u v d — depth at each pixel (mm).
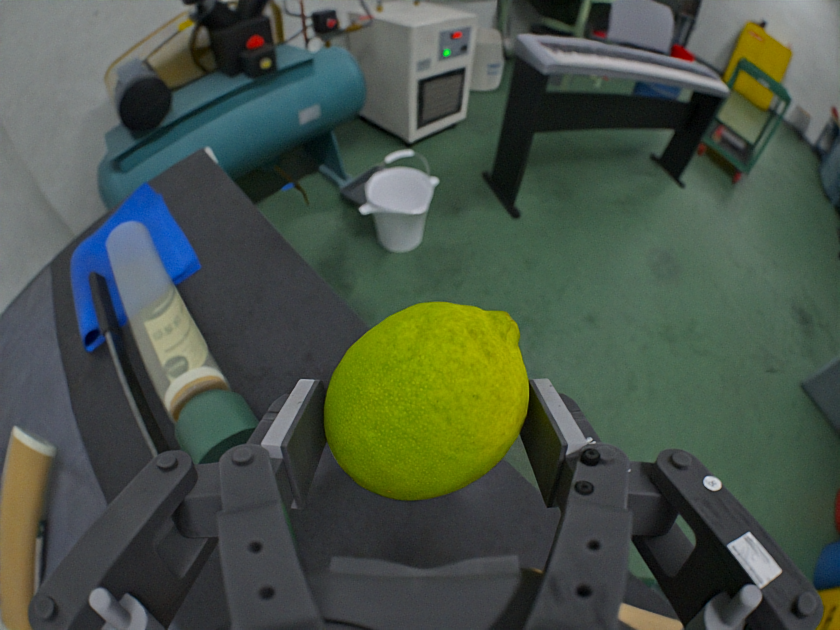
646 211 1686
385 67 1486
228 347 291
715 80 1242
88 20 625
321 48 1218
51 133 810
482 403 89
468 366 90
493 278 1400
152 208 368
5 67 429
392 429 88
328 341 299
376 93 1660
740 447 1058
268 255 342
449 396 87
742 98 3468
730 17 3004
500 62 2060
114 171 856
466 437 88
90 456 224
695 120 1551
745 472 1003
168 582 51
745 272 1535
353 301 1321
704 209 1768
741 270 1539
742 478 992
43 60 574
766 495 942
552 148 1899
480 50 1942
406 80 1457
